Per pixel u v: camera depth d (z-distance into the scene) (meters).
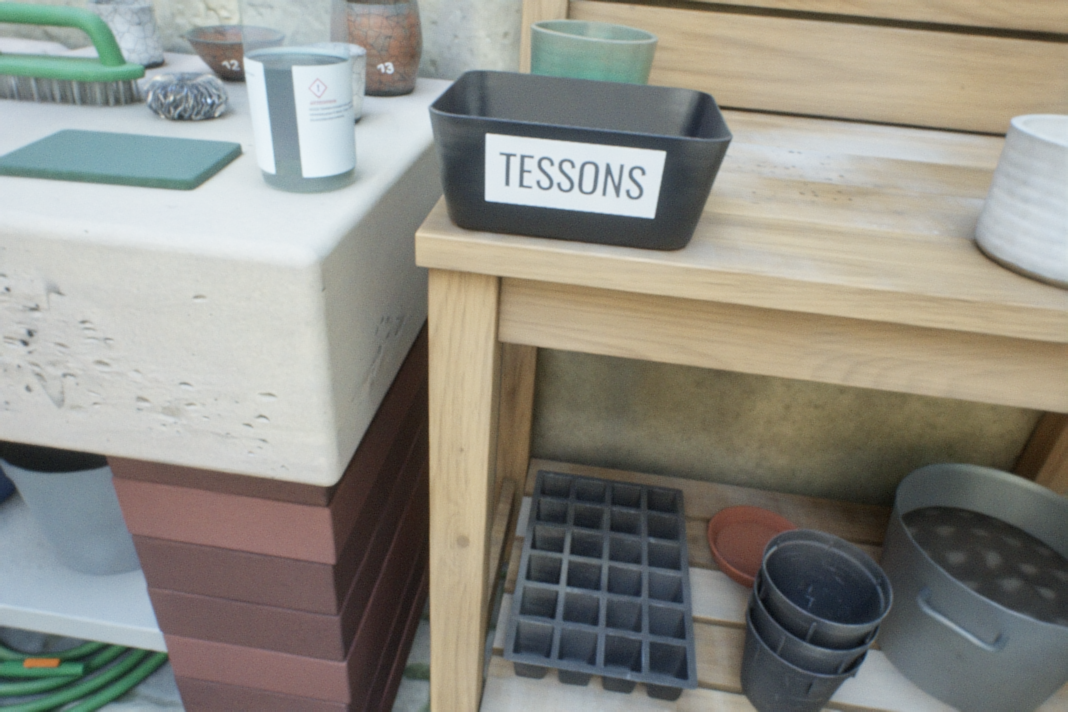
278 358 0.488
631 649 0.854
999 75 0.811
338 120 0.514
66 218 0.464
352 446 0.570
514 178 0.459
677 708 0.828
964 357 0.509
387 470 0.846
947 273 0.486
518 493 1.188
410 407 0.922
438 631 0.721
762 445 1.147
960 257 0.512
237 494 0.653
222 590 0.723
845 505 1.142
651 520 1.029
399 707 1.036
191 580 0.722
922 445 1.109
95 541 0.865
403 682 1.070
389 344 0.641
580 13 0.834
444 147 0.455
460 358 0.547
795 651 0.745
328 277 0.472
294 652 0.762
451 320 0.531
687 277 0.473
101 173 0.513
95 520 0.845
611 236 0.478
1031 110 0.825
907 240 0.534
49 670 1.012
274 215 0.491
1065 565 0.886
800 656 0.745
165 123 0.659
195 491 0.655
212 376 0.504
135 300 0.479
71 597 0.875
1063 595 0.833
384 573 0.879
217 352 0.493
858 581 0.793
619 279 0.480
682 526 1.007
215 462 0.547
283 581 0.704
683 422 1.144
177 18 0.922
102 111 0.678
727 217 0.549
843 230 0.542
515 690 0.833
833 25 0.807
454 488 0.617
